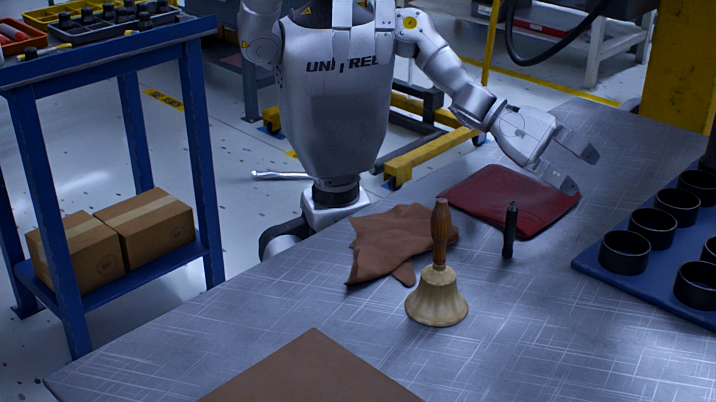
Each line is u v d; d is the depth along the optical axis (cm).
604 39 416.6
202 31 196.8
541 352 87.7
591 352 87.7
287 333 90.6
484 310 94.6
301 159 136.2
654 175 126.8
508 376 84.2
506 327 91.7
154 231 222.7
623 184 124.0
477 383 83.2
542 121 106.4
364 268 99.1
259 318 93.1
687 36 149.5
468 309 94.5
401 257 102.0
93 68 182.4
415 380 83.6
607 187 123.0
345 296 97.1
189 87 205.0
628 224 106.9
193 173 221.2
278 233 144.6
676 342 89.2
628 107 169.0
